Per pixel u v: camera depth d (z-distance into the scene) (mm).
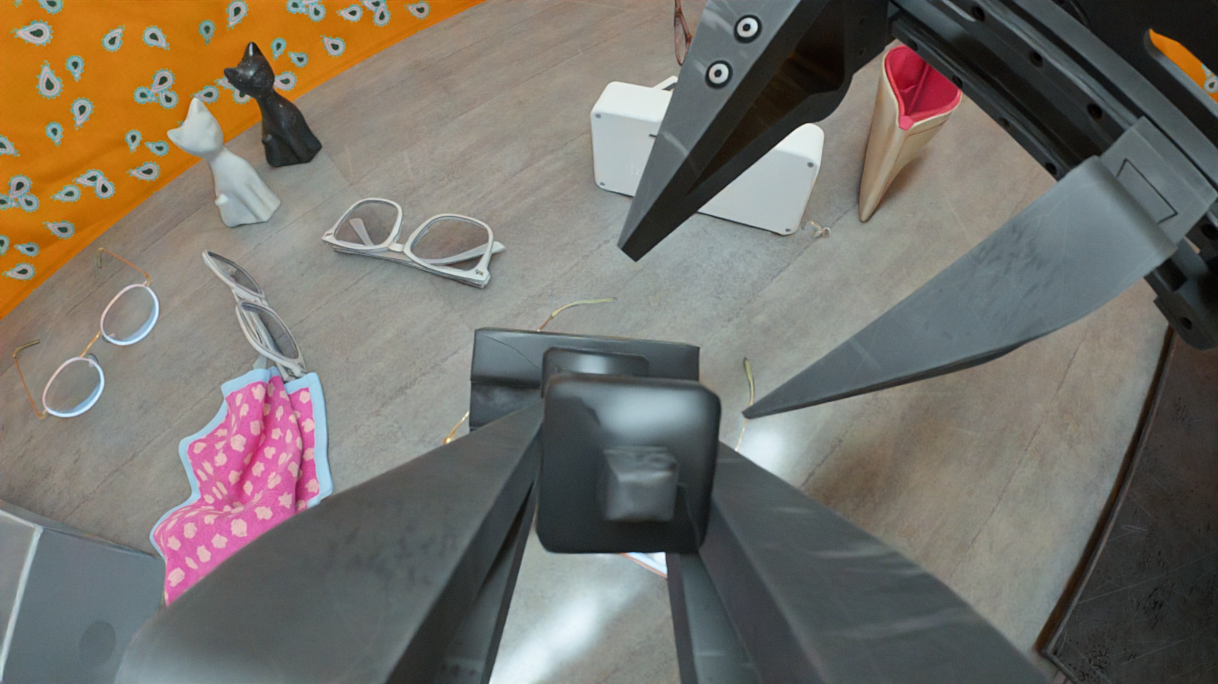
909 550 262
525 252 369
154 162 414
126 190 407
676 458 60
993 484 276
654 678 238
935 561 258
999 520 265
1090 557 248
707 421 61
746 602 51
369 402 316
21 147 307
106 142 366
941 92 346
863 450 292
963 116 445
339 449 301
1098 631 205
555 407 57
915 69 358
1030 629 233
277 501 251
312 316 349
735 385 316
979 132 433
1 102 275
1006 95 99
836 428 300
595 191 396
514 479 69
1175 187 62
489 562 60
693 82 103
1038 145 96
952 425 296
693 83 103
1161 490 238
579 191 396
